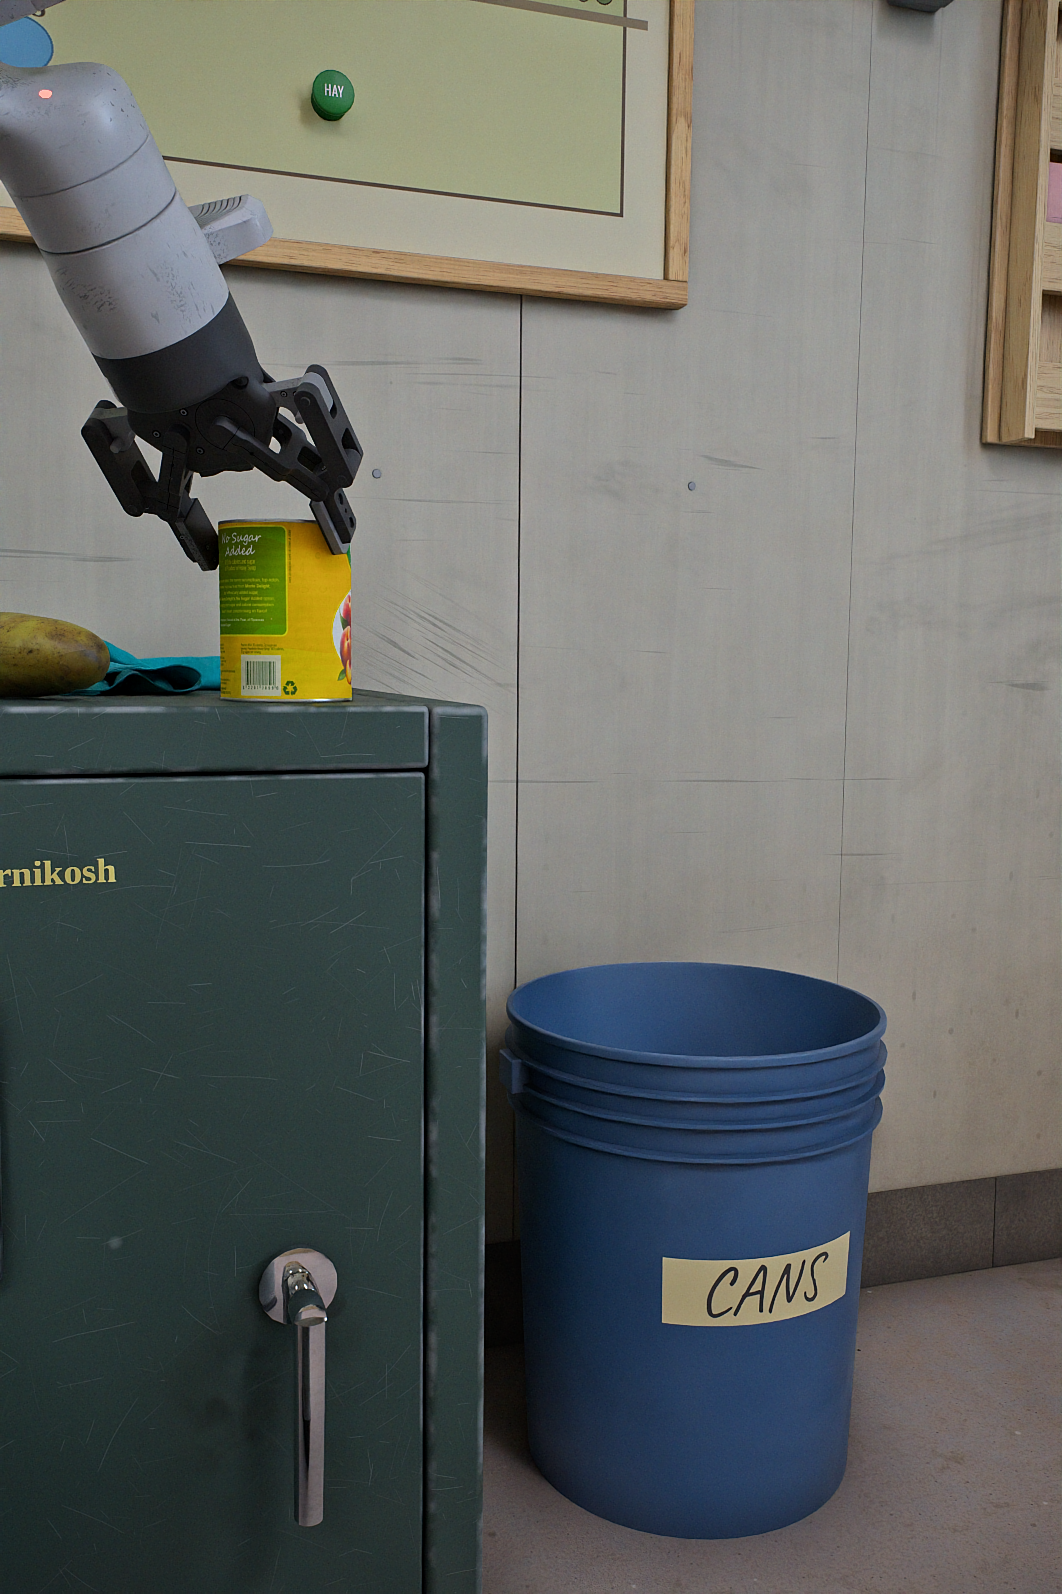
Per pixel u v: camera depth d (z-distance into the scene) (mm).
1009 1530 1029
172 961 721
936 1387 1225
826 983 1183
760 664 1307
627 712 1268
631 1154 975
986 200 1336
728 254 1255
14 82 586
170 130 1078
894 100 1293
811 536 1311
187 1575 757
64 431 1088
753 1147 971
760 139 1254
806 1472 1033
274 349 1133
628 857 1282
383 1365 782
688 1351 992
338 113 1097
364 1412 781
